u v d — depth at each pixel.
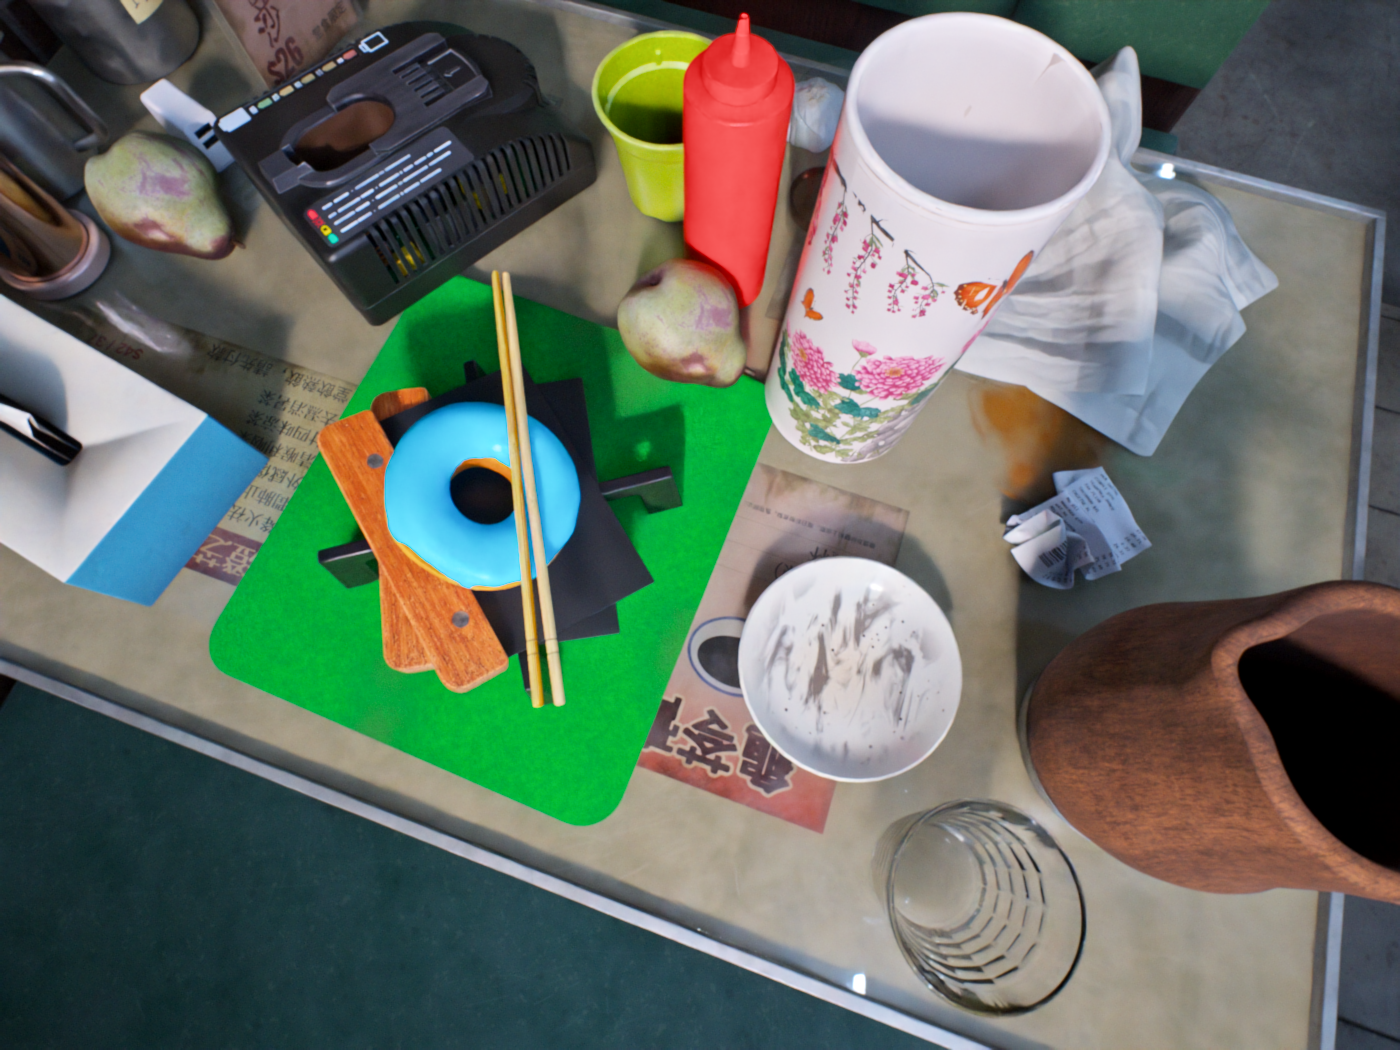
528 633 0.332
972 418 0.477
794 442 0.463
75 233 0.490
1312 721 0.341
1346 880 0.235
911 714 0.409
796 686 0.417
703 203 0.410
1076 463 0.467
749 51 0.344
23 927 0.646
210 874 0.660
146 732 0.699
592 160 0.514
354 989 0.632
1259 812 0.246
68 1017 0.625
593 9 0.591
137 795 0.681
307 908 0.652
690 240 0.451
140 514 0.395
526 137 0.463
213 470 0.426
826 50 0.979
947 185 0.357
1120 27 0.862
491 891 0.657
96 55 0.538
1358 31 1.607
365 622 0.430
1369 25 1.613
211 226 0.485
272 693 0.417
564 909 0.653
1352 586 0.262
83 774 0.686
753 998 0.632
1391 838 0.277
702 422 0.472
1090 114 0.278
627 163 0.478
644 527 0.450
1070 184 0.285
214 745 0.410
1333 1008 0.373
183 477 0.409
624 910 0.385
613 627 0.387
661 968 0.639
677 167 0.465
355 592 0.436
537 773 0.404
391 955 0.641
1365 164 1.491
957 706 0.400
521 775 0.404
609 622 0.387
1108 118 0.271
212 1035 0.621
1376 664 0.294
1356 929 1.052
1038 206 0.257
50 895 0.654
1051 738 0.352
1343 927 1.052
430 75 0.468
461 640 0.355
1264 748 0.242
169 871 0.661
